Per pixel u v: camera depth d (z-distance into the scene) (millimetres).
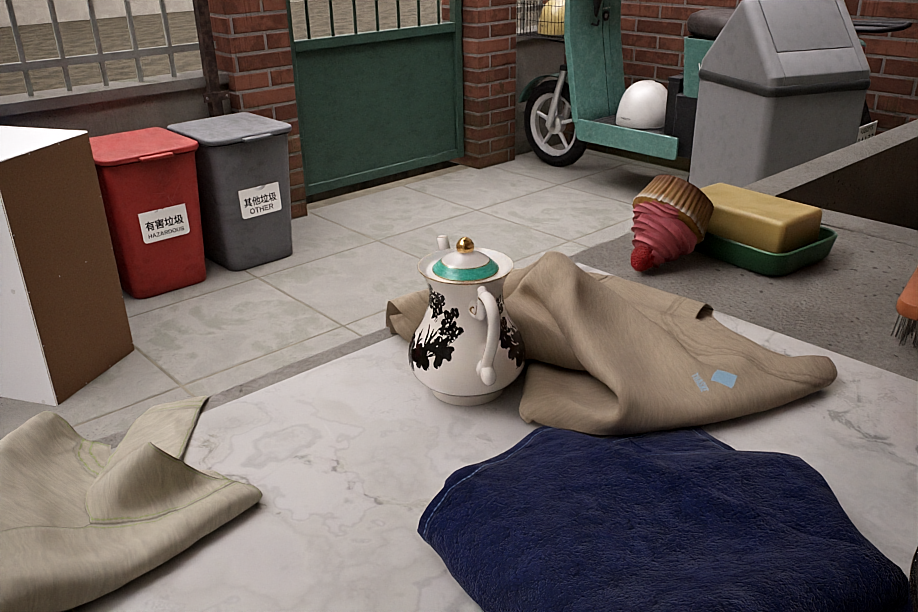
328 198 3678
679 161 3808
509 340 483
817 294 633
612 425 449
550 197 3481
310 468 442
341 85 3356
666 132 3284
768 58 2318
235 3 2847
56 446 445
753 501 373
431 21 9694
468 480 387
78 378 2091
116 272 2183
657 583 311
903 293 548
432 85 3673
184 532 381
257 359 2232
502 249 2943
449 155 3851
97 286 2120
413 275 2742
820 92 2360
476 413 488
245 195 2704
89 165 2044
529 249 2938
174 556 382
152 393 2080
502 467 396
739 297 631
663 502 359
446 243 516
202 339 2346
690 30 3091
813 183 912
